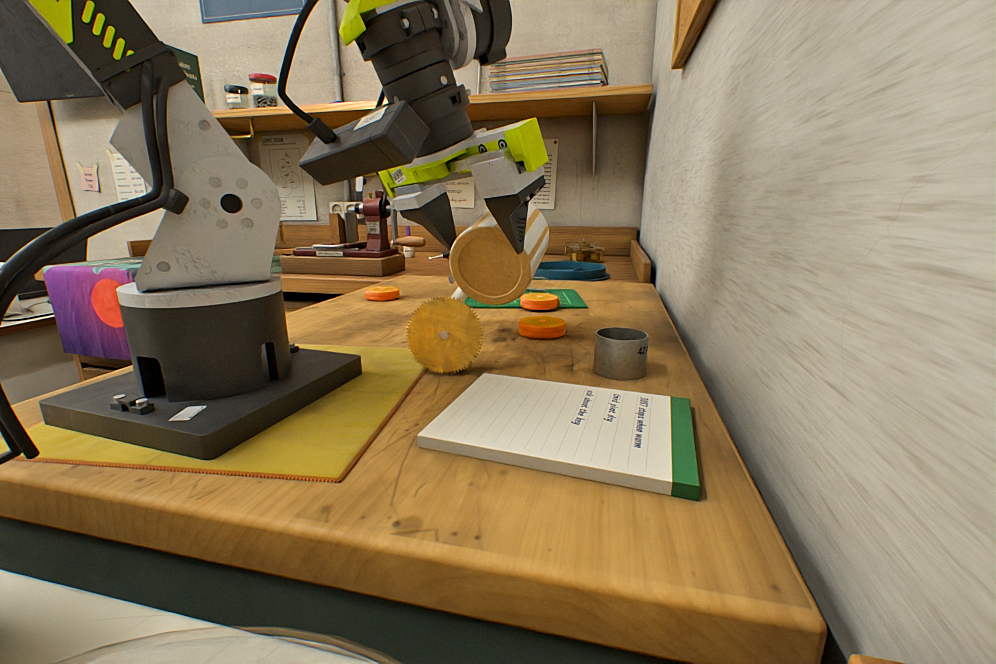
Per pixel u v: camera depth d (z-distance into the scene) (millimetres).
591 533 192
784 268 237
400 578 188
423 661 203
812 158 211
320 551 195
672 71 798
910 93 143
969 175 117
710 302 401
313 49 1518
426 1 336
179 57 1481
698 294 455
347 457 248
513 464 242
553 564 175
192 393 281
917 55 141
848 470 165
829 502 177
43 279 1211
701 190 472
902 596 133
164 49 248
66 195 1911
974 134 116
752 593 162
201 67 1630
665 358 410
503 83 1194
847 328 172
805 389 204
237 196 285
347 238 1061
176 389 279
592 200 1429
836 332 180
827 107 199
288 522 199
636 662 175
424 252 1555
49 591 188
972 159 116
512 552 181
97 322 1186
